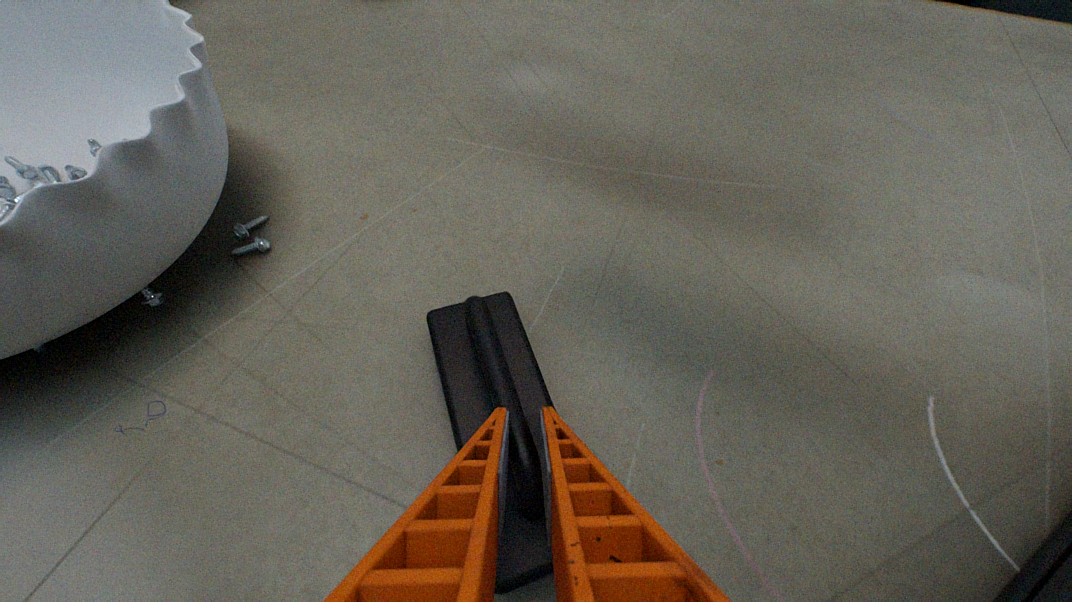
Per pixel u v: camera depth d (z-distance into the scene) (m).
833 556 0.199
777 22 0.520
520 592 0.188
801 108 0.414
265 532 0.197
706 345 0.261
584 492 0.100
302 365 0.245
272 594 0.184
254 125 0.371
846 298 0.285
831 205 0.336
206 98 0.239
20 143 0.312
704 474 0.218
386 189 0.331
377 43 0.459
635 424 0.232
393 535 0.080
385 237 0.302
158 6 0.272
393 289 0.277
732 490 0.214
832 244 0.312
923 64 0.471
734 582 0.192
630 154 0.365
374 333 0.258
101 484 0.207
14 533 0.194
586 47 0.469
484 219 0.316
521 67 0.441
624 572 0.070
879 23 0.527
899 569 0.197
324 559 0.192
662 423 0.233
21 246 0.171
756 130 0.390
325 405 0.232
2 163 0.307
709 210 0.329
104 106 0.323
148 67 0.308
